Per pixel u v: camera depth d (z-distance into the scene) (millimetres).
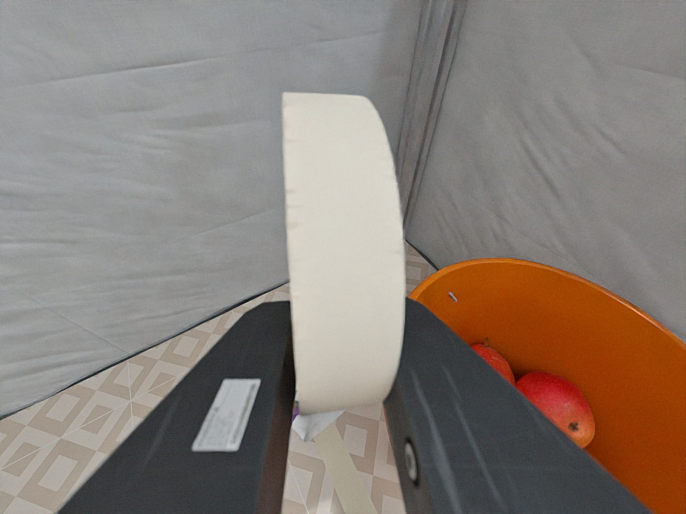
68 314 372
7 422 420
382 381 64
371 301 54
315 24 301
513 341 350
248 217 425
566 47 278
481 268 283
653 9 221
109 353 458
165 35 244
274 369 64
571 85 285
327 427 413
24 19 200
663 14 217
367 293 54
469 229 488
